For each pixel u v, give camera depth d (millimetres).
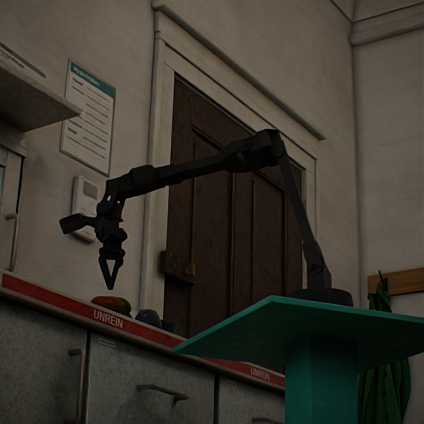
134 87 3147
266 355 1898
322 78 4490
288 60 4204
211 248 3384
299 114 4068
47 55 2791
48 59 2792
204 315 3267
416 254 4330
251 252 3641
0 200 2489
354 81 4829
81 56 2931
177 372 1983
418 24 4680
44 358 1652
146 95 3199
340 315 1602
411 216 4407
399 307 4291
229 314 3411
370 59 4819
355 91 4806
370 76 4785
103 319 1777
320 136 4246
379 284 4362
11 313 1603
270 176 3856
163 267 3030
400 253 4377
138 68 3187
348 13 4903
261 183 3809
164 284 3091
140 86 3178
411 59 4683
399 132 4587
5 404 1551
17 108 2504
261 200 3764
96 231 1999
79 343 1738
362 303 4401
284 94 4106
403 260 4357
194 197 3354
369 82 4777
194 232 3309
